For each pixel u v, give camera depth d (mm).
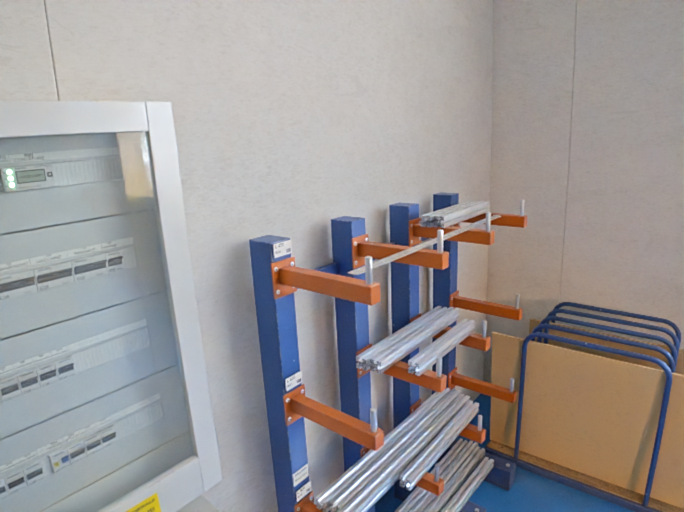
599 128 2395
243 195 1409
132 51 1090
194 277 1312
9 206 835
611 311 2463
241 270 1440
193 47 1213
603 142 2398
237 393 1490
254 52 1369
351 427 1304
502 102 2695
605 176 2430
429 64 2136
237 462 1526
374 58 1815
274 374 1452
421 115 2136
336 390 1900
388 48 1877
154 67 1139
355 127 1779
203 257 1327
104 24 1031
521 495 2263
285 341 1418
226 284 1402
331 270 1653
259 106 1411
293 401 1454
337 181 1738
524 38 2531
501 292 2972
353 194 1822
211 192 1320
